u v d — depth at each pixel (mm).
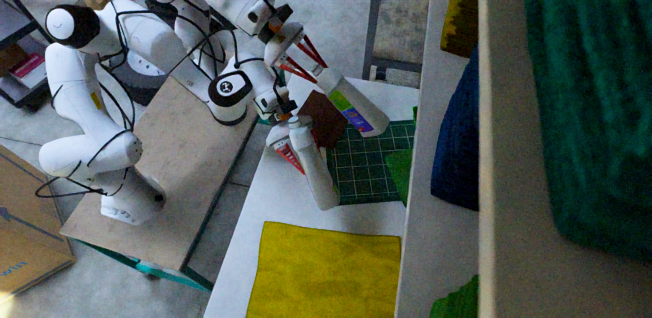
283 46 843
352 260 971
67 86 891
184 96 1510
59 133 2242
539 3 276
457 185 526
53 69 883
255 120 1472
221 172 1325
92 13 835
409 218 561
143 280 1791
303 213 1044
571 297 189
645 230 167
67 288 1768
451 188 538
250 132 1452
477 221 559
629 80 149
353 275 951
